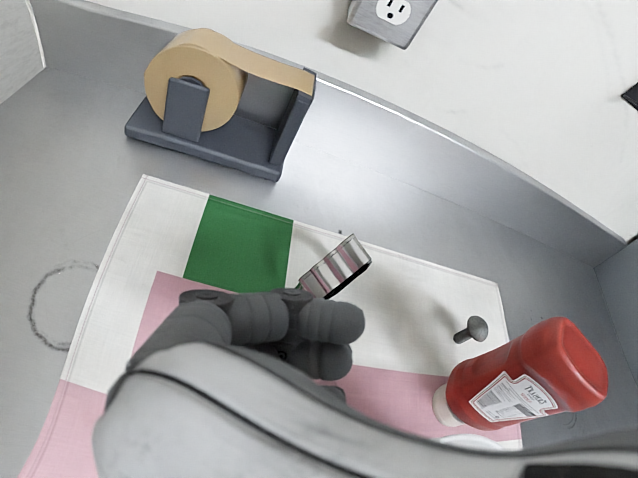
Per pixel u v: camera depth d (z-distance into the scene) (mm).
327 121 439
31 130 309
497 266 501
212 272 316
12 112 310
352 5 316
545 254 591
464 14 329
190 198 351
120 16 323
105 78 387
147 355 54
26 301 227
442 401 313
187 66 305
